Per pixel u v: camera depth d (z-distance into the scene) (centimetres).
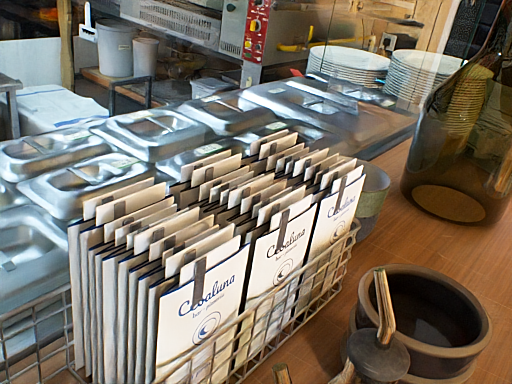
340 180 40.3
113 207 31.5
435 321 38.3
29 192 58.6
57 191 57.3
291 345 43.1
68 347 39.4
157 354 28.5
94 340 33.9
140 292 27.9
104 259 28.5
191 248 28.4
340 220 43.2
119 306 30.0
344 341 39.9
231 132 84.8
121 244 30.4
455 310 38.7
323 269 44.9
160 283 27.3
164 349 28.7
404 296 40.6
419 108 98.7
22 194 58.1
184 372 31.3
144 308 28.8
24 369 33.9
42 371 37.0
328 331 45.4
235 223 35.1
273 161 43.7
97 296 30.9
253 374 39.7
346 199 42.8
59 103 267.2
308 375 40.5
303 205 36.4
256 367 39.9
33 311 32.3
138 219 32.4
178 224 31.3
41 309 42.9
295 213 35.8
